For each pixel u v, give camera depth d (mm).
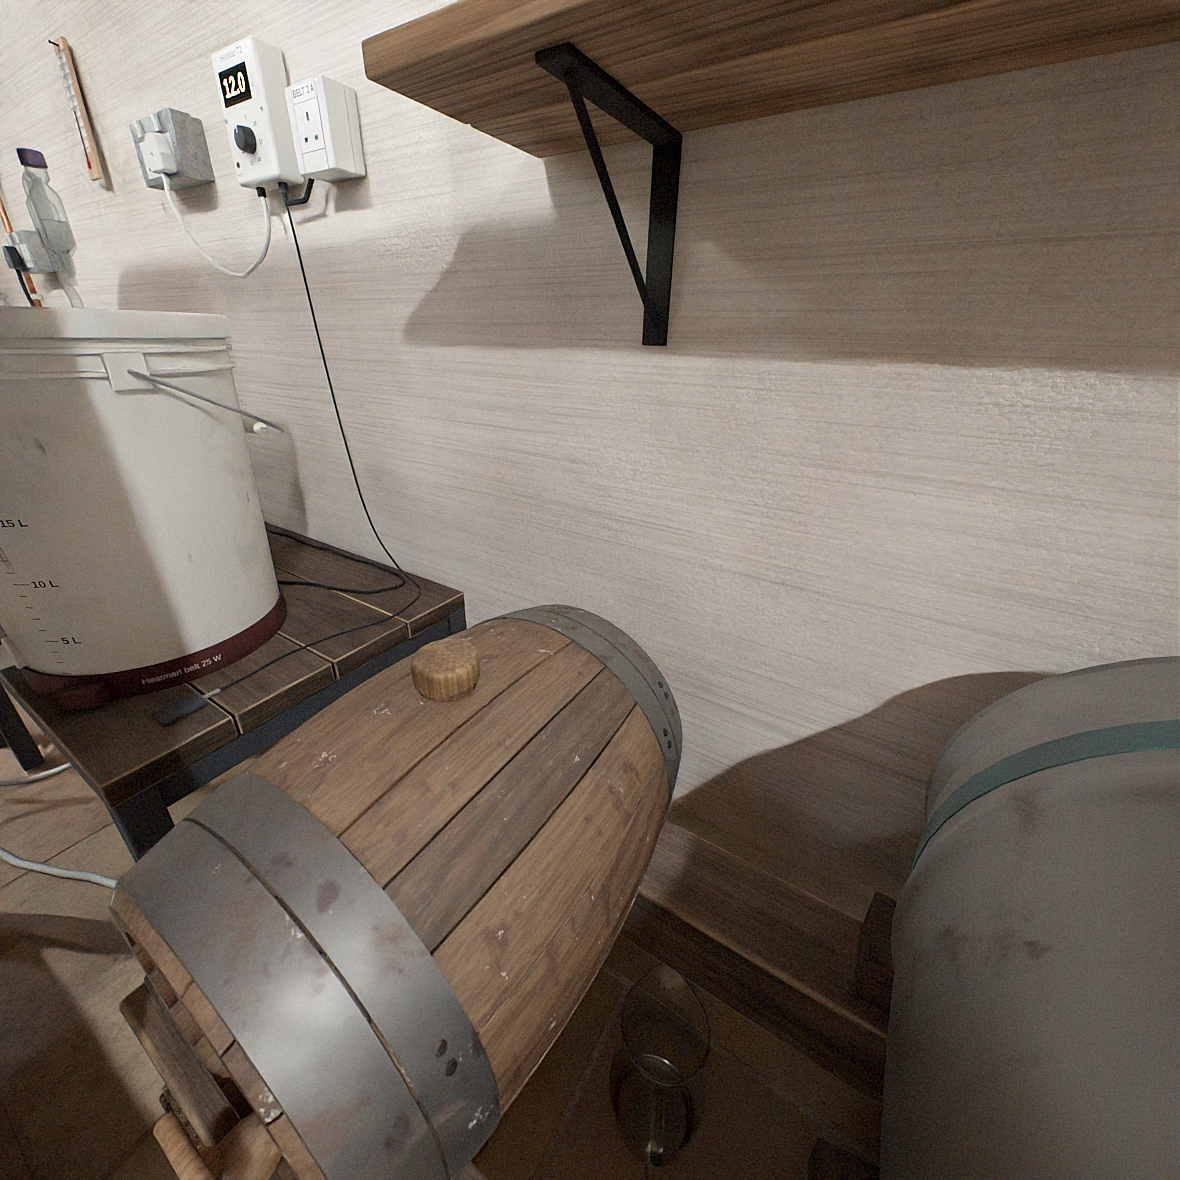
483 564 822
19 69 1064
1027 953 228
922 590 495
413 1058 250
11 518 488
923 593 495
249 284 898
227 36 726
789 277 464
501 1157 640
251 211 828
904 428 457
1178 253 342
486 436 725
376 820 295
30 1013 765
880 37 311
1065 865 247
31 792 1125
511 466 719
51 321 441
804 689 597
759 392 512
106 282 1185
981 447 433
